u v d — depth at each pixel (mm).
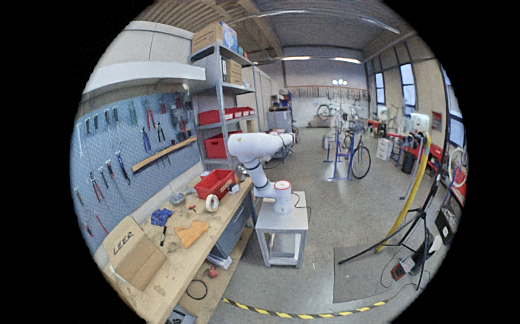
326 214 1729
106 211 313
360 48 4799
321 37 4771
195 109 1217
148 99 651
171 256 441
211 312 480
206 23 2814
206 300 586
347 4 1290
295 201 1040
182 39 716
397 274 500
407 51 1410
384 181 2141
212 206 844
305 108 8280
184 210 798
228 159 1272
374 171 2581
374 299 427
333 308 543
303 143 5124
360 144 2383
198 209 813
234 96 1957
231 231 859
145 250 313
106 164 364
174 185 1014
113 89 288
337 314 461
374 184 2134
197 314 420
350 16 2023
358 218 1511
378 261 815
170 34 542
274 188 896
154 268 317
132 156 584
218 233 643
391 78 3694
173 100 898
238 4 2049
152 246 360
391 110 4623
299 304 677
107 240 187
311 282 882
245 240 1260
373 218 1419
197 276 804
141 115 615
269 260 1071
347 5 1337
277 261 1057
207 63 900
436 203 922
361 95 6714
